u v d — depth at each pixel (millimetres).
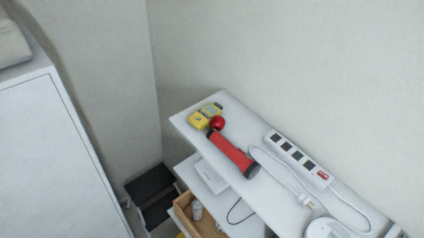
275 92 857
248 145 881
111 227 1242
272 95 875
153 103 1753
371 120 644
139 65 1478
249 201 746
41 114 650
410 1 480
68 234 1042
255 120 961
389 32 528
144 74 1544
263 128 936
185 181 1152
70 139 758
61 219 955
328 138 774
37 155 716
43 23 1032
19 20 716
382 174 689
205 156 842
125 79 1473
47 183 803
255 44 829
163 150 2195
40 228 909
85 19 1129
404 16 497
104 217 1145
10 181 709
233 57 941
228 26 888
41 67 585
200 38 1046
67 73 1224
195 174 1179
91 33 1184
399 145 618
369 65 588
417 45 502
